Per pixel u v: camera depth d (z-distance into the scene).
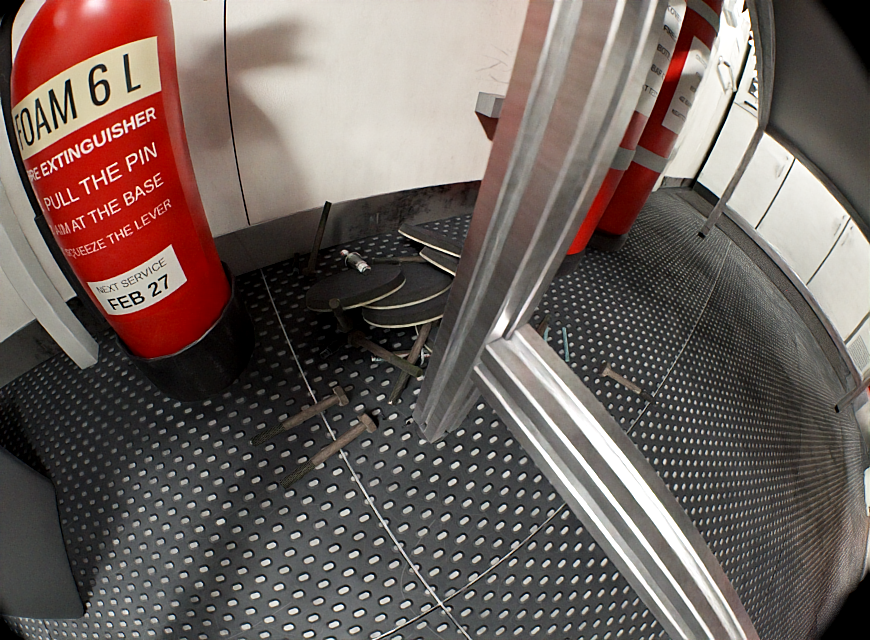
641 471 0.139
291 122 0.364
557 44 0.081
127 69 0.097
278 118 0.349
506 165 0.124
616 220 0.664
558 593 0.241
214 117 0.294
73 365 0.308
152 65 0.116
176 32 0.177
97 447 0.250
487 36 0.390
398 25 0.320
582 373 0.457
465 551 0.276
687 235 1.019
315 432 0.345
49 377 0.275
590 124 0.089
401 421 0.372
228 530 0.247
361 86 0.376
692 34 0.270
